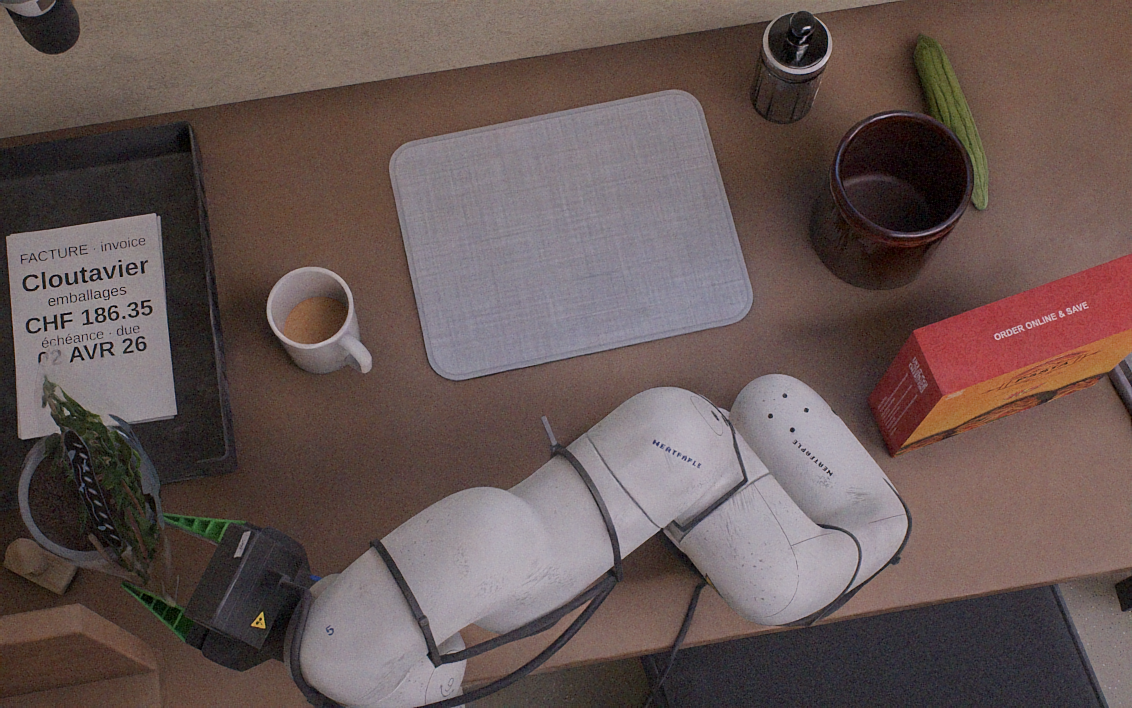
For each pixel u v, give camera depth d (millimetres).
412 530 1018
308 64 1636
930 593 1529
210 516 1551
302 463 1567
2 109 1617
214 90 1653
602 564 1047
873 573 1236
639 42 1703
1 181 1648
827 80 1690
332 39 1597
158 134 1616
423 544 1007
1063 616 1821
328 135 1671
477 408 1583
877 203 1638
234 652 1109
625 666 2250
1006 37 1705
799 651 1791
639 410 1040
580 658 1511
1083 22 1710
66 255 1621
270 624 1056
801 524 1107
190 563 1537
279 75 1647
